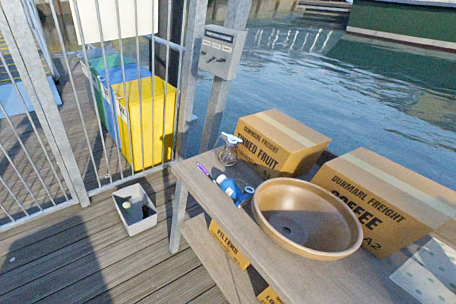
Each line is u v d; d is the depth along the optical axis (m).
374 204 0.611
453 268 0.614
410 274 0.607
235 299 1.032
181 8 2.153
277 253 0.668
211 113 1.402
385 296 0.571
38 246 1.627
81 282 1.422
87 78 2.784
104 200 1.932
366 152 0.734
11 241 1.667
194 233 1.300
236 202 0.794
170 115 1.848
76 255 1.562
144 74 2.033
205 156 1.028
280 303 0.894
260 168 0.902
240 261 1.107
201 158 1.019
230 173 0.936
